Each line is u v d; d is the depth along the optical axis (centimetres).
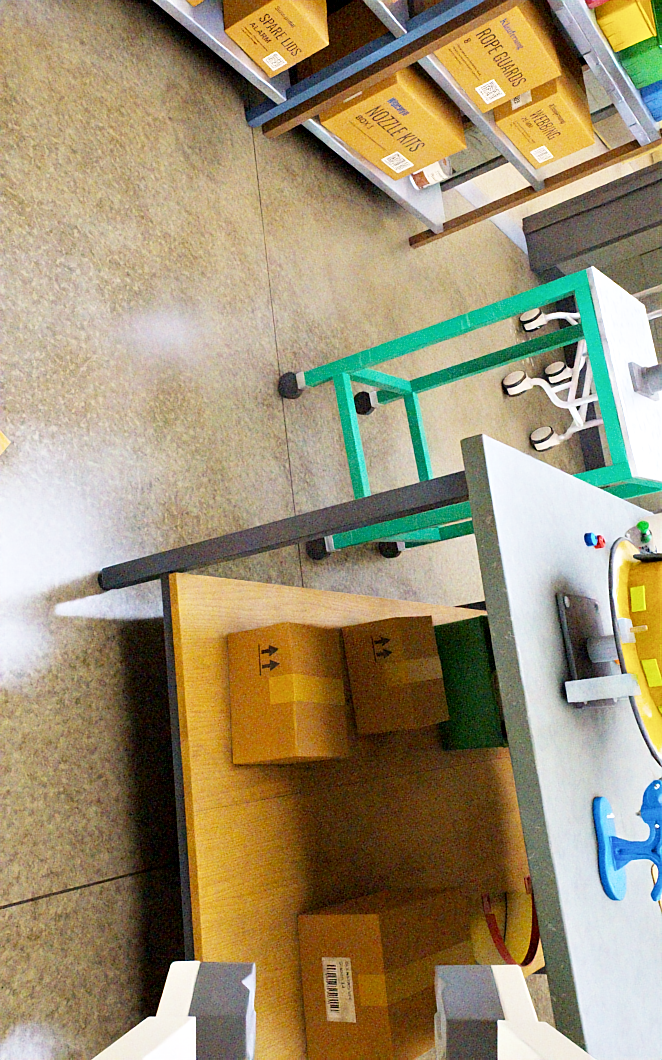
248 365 256.6
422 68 298.2
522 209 496.2
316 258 301.7
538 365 462.0
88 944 173.9
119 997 177.1
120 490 205.5
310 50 264.2
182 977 17.2
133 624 199.8
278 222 287.1
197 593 187.1
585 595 172.0
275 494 253.4
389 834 224.3
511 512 151.8
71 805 177.0
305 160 310.2
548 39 281.2
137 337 221.6
